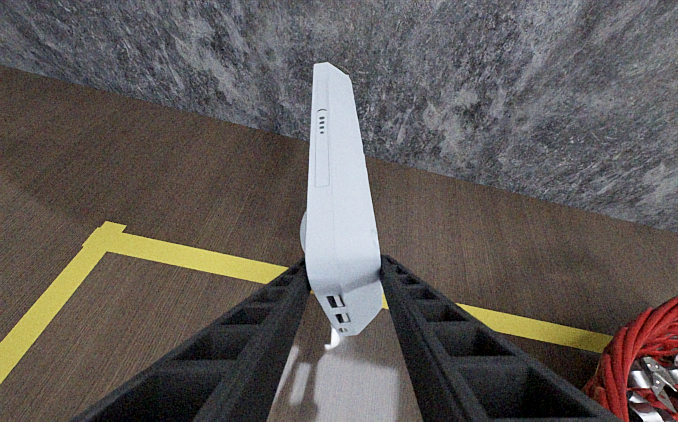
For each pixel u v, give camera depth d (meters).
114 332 0.247
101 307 0.257
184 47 0.344
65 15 0.336
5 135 0.347
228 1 0.292
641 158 0.366
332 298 0.102
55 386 0.219
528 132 0.362
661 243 0.452
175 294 0.275
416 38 0.292
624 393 0.182
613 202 0.440
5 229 0.281
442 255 0.360
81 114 0.389
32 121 0.367
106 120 0.391
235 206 0.347
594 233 0.437
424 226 0.383
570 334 0.327
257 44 0.325
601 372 0.204
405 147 0.418
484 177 0.442
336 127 0.128
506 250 0.384
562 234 0.423
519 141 0.376
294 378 0.252
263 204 0.356
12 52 0.395
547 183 0.430
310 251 0.082
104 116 0.395
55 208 0.304
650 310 0.237
